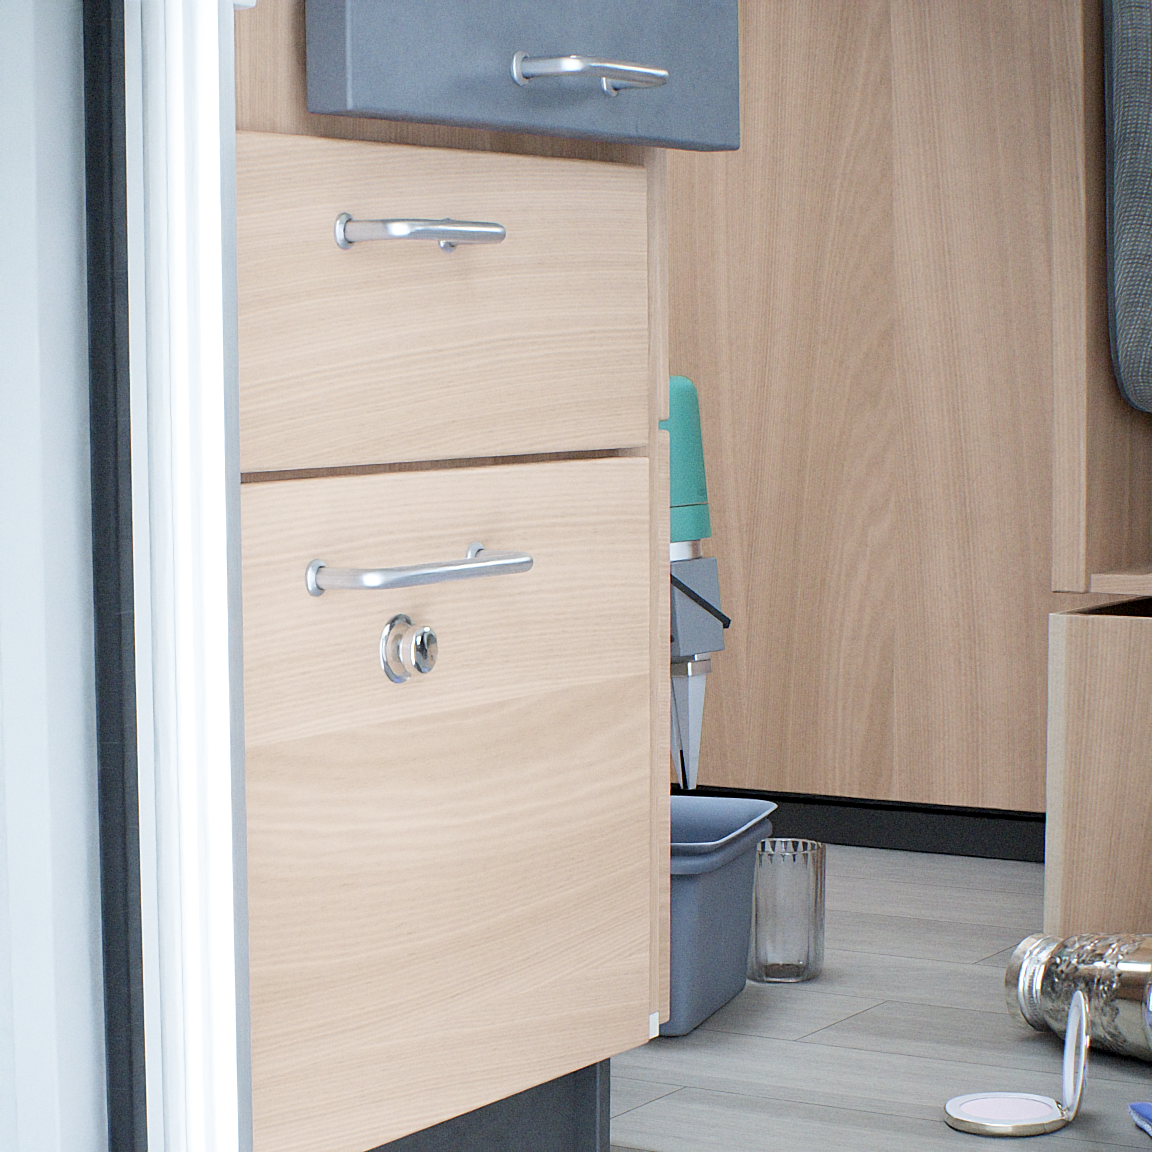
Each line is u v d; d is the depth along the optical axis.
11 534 1.231
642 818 1.737
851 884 2.698
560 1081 1.769
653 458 1.753
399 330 1.508
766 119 2.844
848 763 2.874
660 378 1.758
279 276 1.425
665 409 1.765
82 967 1.258
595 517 1.673
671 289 2.927
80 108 1.220
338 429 1.471
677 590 2.430
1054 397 2.292
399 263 1.504
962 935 2.453
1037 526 2.731
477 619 1.583
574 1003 1.689
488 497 1.584
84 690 1.248
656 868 1.787
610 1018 1.723
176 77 1.223
